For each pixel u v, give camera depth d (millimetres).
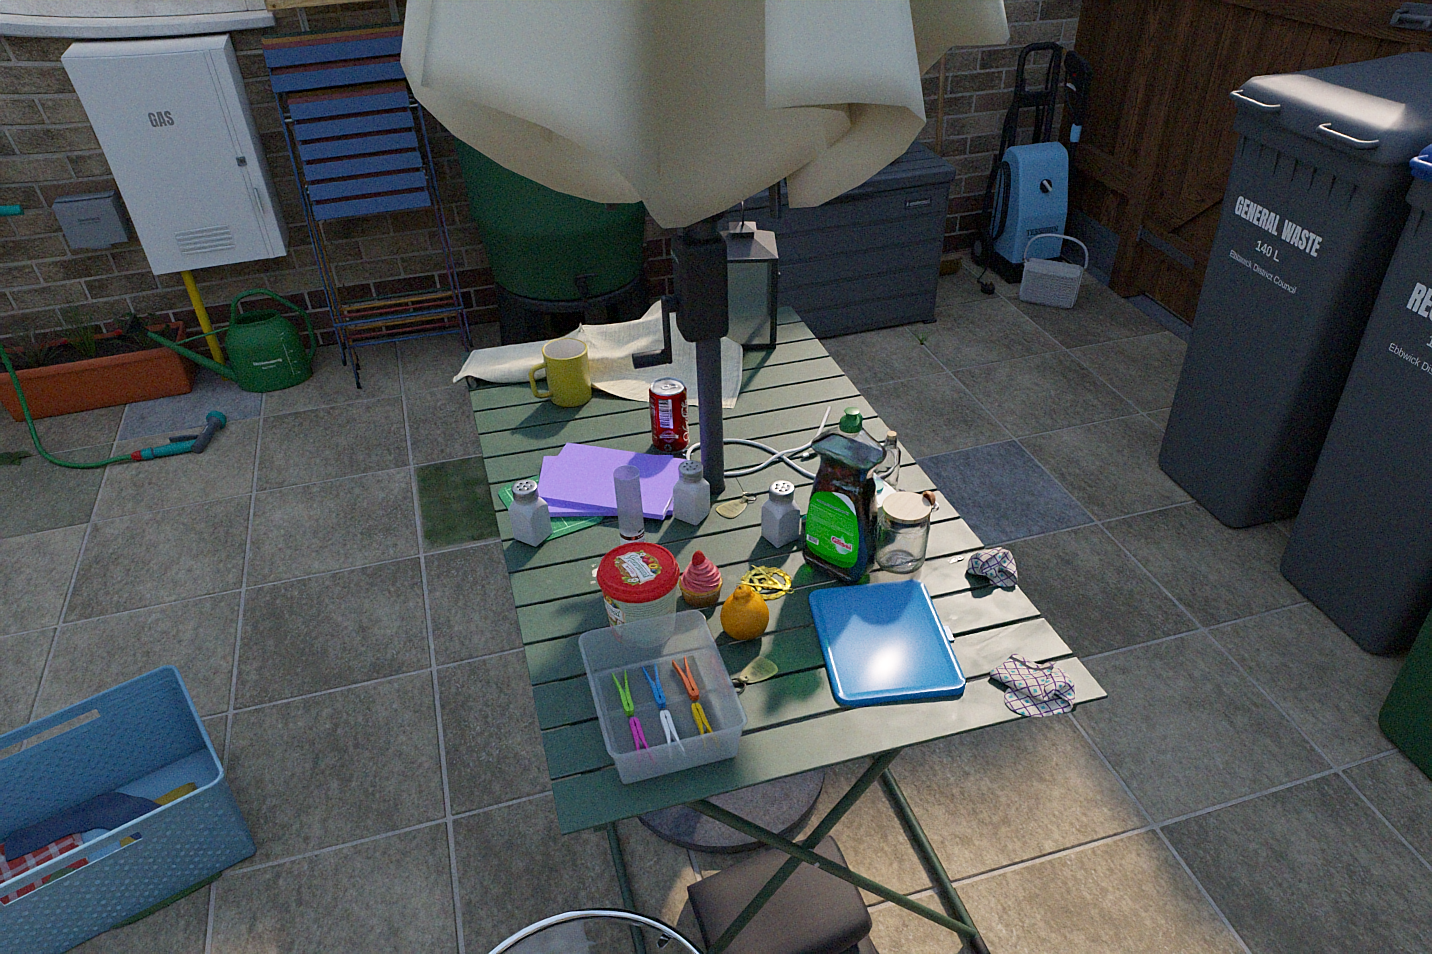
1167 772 2117
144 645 2492
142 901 1894
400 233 3540
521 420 1823
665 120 1124
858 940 1725
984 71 3778
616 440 1769
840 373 1944
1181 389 2788
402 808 2093
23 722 2301
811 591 1446
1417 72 2207
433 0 978
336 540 2803
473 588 2633
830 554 1444
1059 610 2512
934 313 3803
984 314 3784
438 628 2516
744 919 1590
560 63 944
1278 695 2275
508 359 1998
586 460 1682
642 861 1977
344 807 2099
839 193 1185
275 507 2931
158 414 3356
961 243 4226
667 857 1982
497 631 2502
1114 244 3957
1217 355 2620
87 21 2903
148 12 2964
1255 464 2584
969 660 1333
